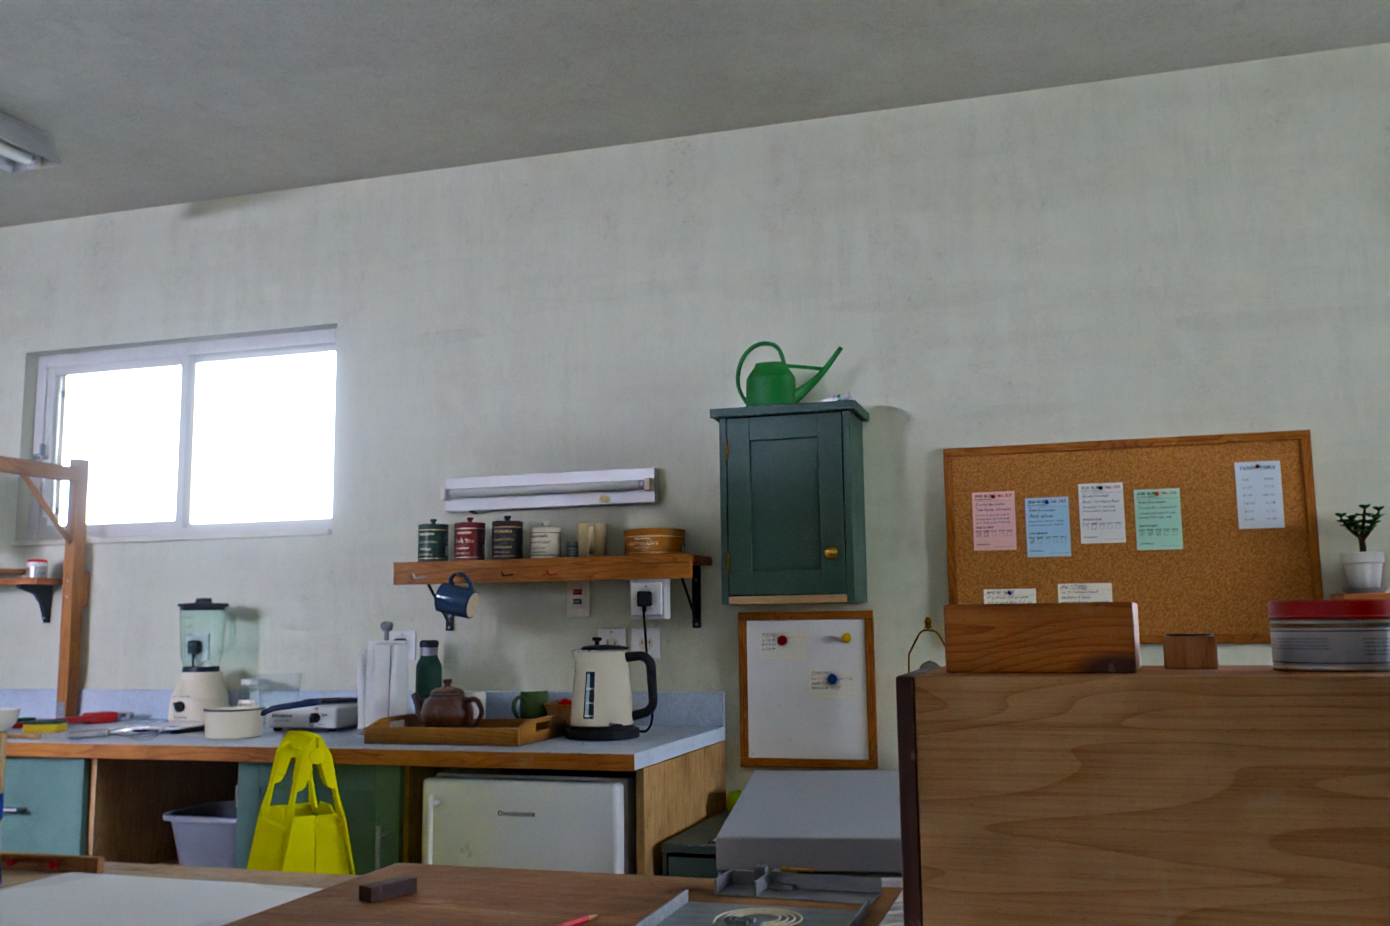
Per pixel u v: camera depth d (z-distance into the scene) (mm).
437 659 3489
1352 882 702
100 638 3932
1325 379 2967
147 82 3146
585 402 3533
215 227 3992
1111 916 737
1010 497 3136
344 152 3628
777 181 3441
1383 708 708
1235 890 719
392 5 2772
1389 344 2935
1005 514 3135
